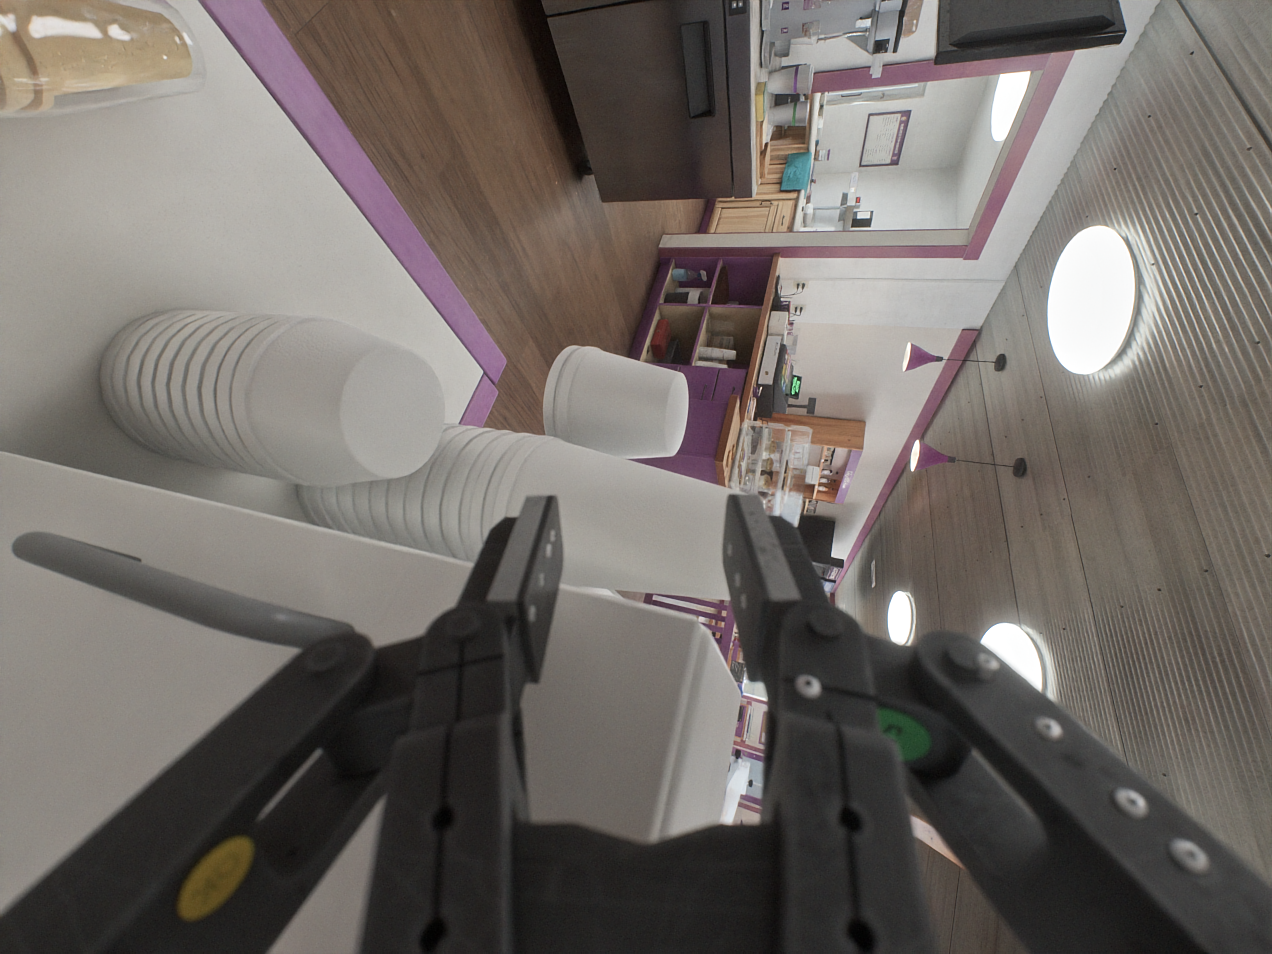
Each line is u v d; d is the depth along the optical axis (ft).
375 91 4.509
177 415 0.837
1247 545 4.974
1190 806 5.470
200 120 0.977
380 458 0.842
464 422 1.858
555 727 0.381
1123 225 7.065
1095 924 0.170
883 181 17.444
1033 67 7.494
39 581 0.587
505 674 0.227
